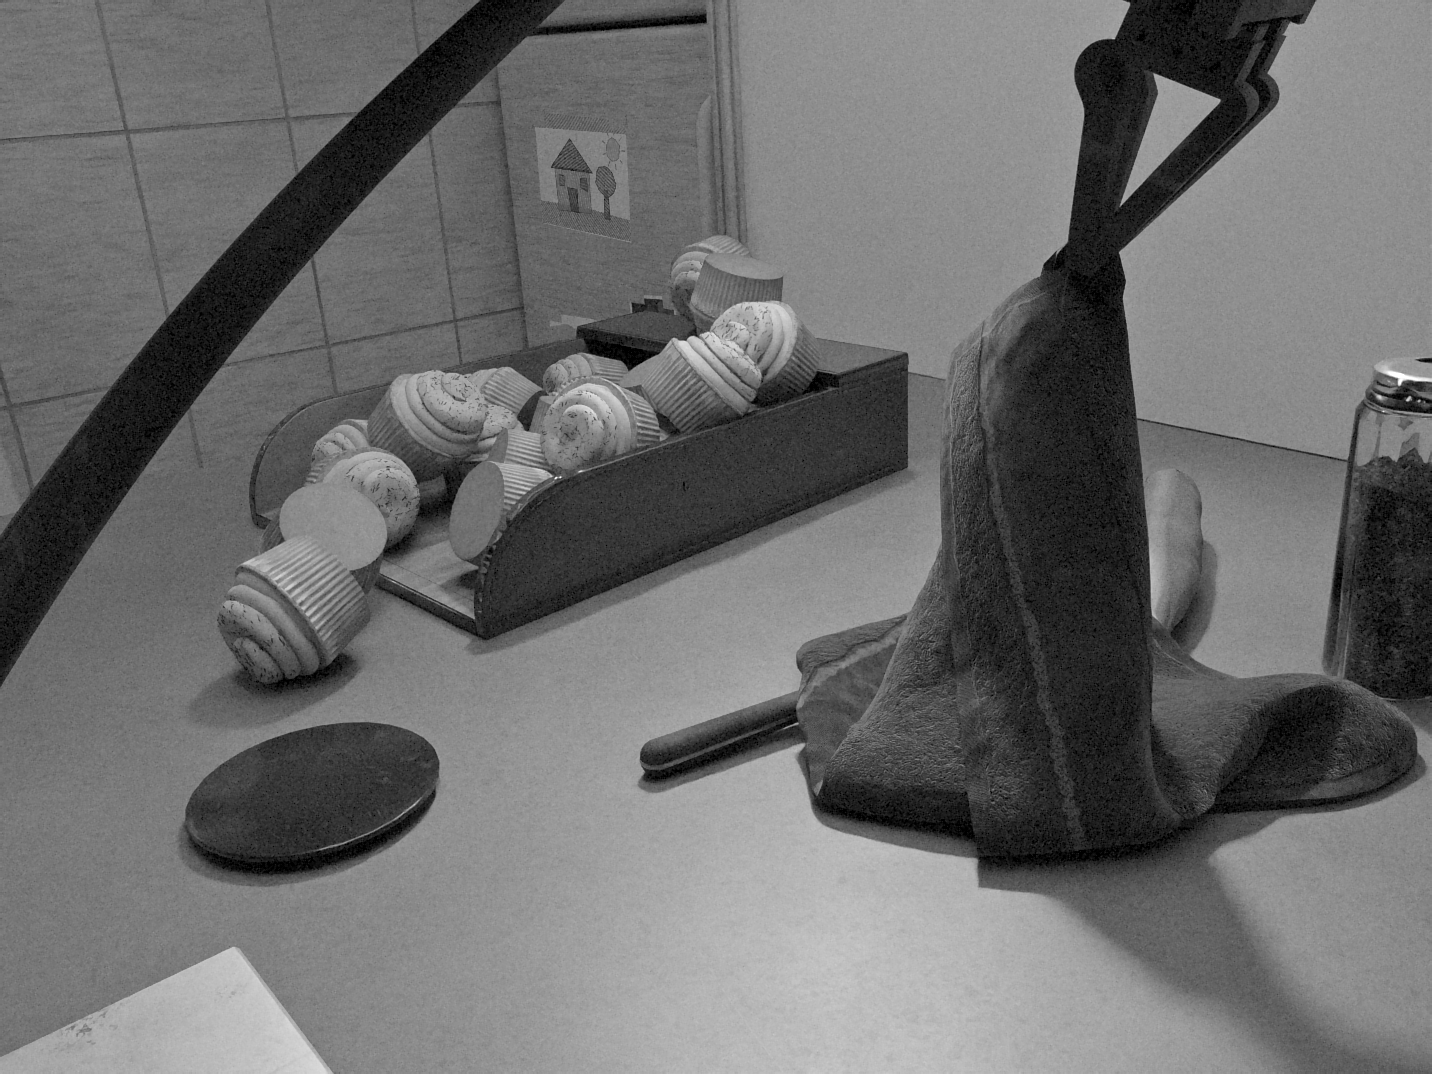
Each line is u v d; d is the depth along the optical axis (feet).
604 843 1.514
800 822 1.531
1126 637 1.408
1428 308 2.432
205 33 5.182
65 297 5.087
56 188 4.974
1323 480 2.534
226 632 1.913
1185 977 1.253
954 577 1.549
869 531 2.412
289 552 1.912
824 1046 1.192
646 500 2.231
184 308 0.457
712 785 1.618
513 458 2.297
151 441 0.440
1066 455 1.433
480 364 2.909
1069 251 1.434
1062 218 2.996
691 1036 1.214
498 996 1.280
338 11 5.502
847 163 3.475
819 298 3.705
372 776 1.619
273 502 2.633
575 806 1.591
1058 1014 1.215
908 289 3.429
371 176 0.506
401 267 5.975
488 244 6.240
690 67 4.785
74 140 4.974
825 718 1.635
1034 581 1.457
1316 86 2.479
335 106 5.591
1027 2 2.913
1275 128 2.560
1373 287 2.498
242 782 1.627
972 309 3.278
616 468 2.165
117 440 0.431
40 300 5.032
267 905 1.440
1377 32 2.371
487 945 1.353
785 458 2.464
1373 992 1.223
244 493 2.838
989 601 1.500
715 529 2.372
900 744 1.530
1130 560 1.421
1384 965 1.256
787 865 1.454
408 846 1.531
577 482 2.111
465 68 0.539
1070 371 1.433
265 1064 1.163
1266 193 2.609
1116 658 1.403
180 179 5.255
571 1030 1.230
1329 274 2.556
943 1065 1.163
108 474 0.428
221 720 1.855
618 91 5.160
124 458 0.432
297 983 1.316
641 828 1.538
